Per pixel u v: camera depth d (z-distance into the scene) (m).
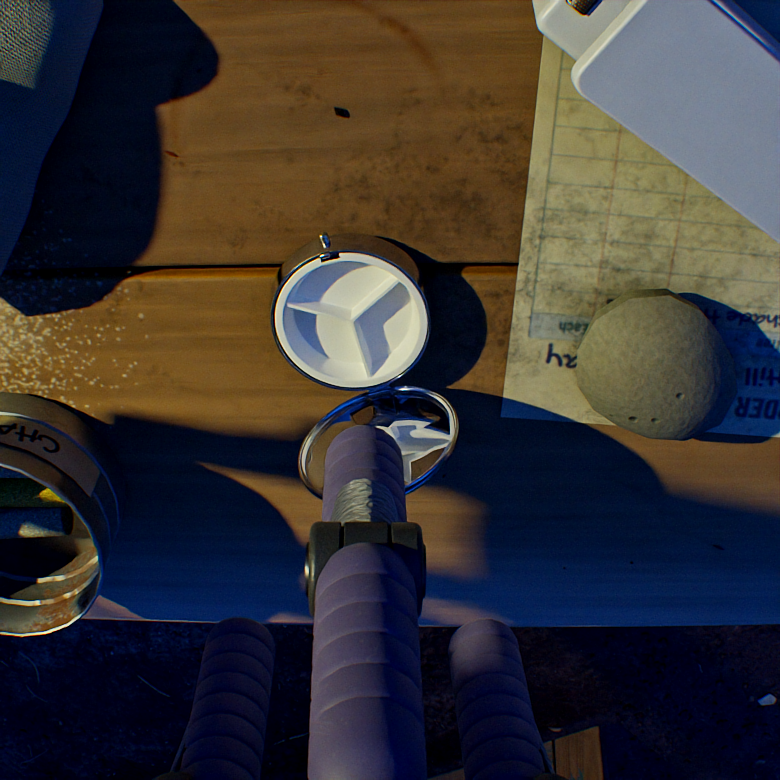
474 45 0.336
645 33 0.275
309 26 0.335
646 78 0.282
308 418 0.406
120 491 0.417
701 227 0.361
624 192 0.357
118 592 0.453
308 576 0.176
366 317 0.379
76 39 0.318
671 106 0.288
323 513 0.206
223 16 0.335
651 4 0.270
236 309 0.385
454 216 0.365
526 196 0.359
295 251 0.370
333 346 0.385
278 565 0.441
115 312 0.388
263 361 0.395
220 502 0.427
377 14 0.333
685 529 0.423
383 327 0.381
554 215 0.362
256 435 0.411
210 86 0.346
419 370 0.394
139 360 0.397
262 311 0.385
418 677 0.156
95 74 0.345
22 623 0.415
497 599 0.444
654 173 0.353
